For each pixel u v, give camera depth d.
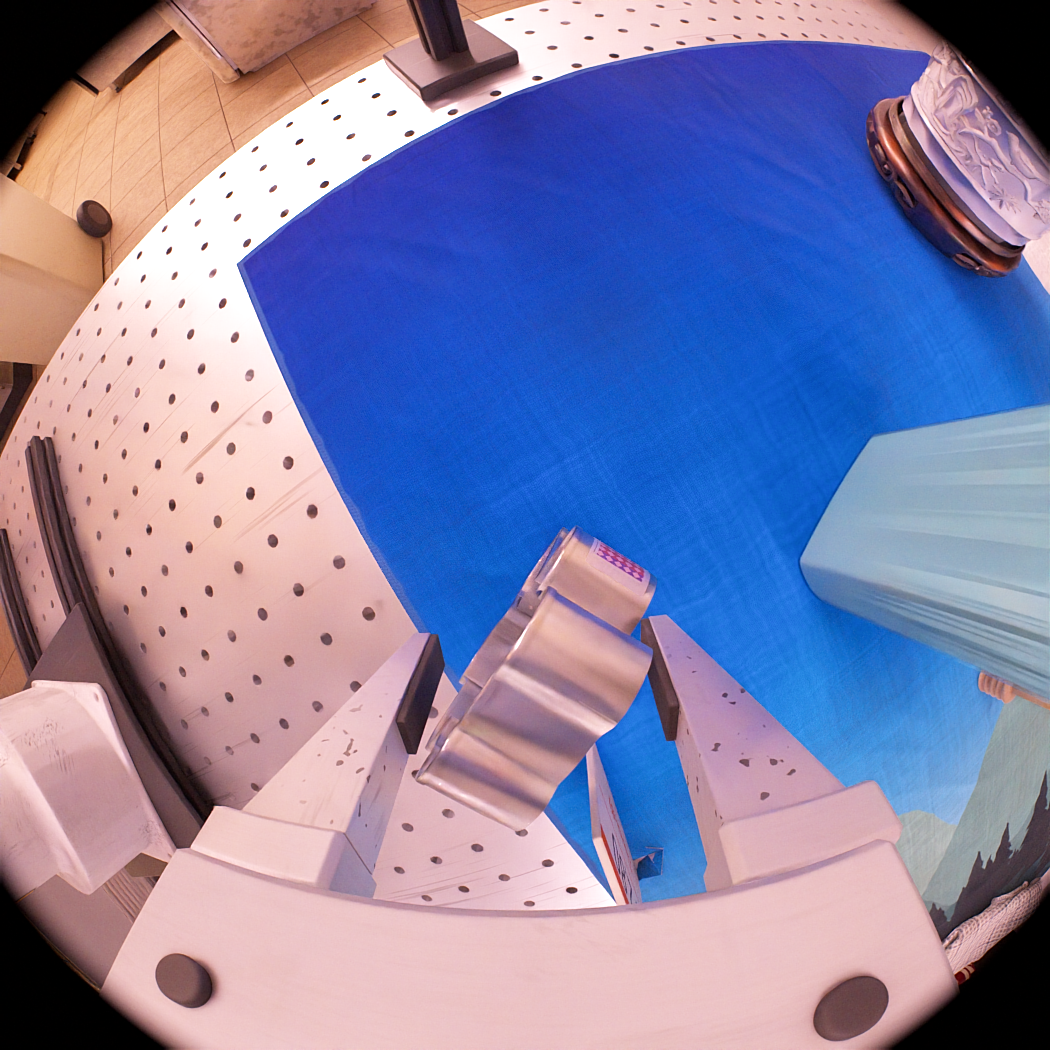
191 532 0.197
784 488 0.175
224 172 0.189
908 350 0.166
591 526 0.182
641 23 0.164
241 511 0.194
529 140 0.174
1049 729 0.163
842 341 0.170
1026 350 0.155
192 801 0.200
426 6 0.120
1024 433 0.074
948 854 0.174
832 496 0.174
